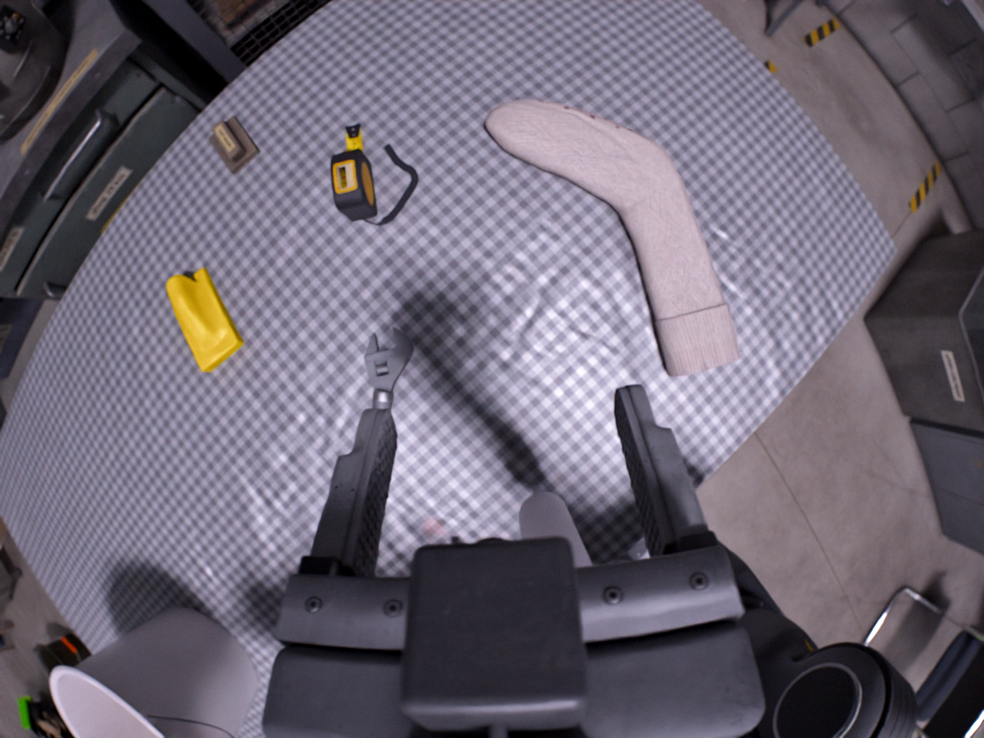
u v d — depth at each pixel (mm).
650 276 517
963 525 1185
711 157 535
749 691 71
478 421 559
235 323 553
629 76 528
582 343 552
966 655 920
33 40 290
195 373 557
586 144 492
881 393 1339
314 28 524
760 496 1364
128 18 535
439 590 81
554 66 529
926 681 974
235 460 564
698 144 534
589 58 527
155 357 556
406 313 551
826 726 181
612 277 547
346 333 553
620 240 544
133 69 489
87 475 569
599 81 529
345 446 562
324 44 526
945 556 1389
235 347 544
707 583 95
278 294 550
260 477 565
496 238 545
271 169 539
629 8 520
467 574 84
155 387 559
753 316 549
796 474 1359
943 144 1186
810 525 1372
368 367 542
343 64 529
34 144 403
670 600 94
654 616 91
